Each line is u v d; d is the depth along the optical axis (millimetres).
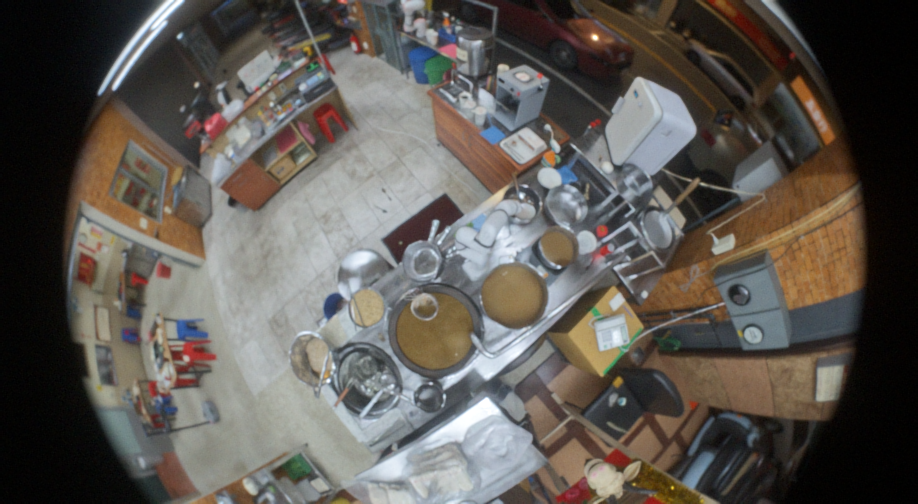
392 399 1382
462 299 1445
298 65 1821
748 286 759
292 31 2845
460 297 1448
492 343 1440
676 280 1474
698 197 2903
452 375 1385
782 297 556
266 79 2831
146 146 1246
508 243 1603
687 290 1402
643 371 1428
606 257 1580
